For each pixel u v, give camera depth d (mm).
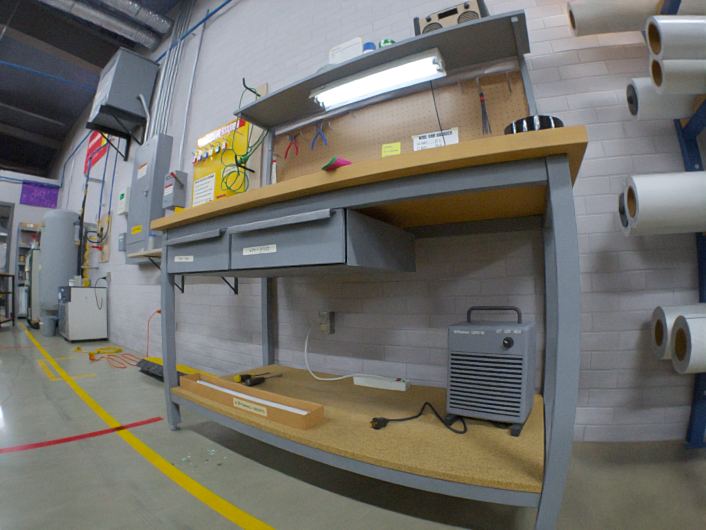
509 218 1136
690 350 548
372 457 719
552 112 1101
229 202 968
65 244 3397
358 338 1504
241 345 1919
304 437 834
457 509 727
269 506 762
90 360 2202
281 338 1749
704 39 402
